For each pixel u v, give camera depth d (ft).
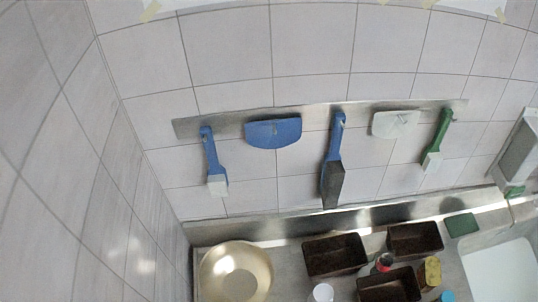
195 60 1.746
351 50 1.789
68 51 1.193
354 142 2.452
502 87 2.047
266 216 3.101
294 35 1.686
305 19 1.606
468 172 2.980
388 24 1.644
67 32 1.162
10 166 0.808
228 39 1.665
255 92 1.989
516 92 2.088
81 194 1.318
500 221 3.401
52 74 1.074
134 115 2.001
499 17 1.525
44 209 1.001
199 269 2.980
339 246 3.317
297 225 3.237
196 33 1.605
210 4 1.476
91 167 1.444
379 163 2.695
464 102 2.150
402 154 2.628
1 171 0.756
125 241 1.767
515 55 1.778
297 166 2.616
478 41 1.711
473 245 3.598
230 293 3.110
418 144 2.541
